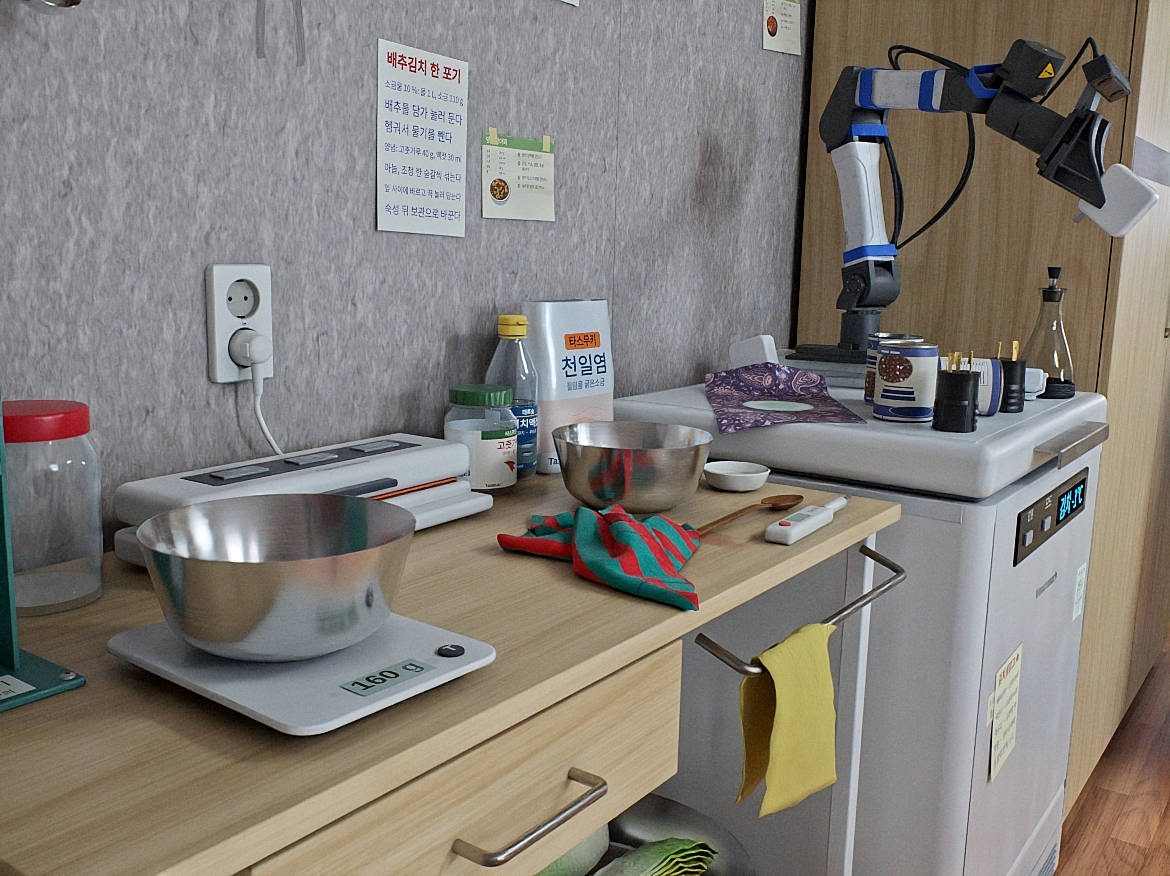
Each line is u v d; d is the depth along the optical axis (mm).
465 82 1341
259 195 1118
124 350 1018
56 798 563
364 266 1246
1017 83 1485
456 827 673
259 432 1154
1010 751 1474
